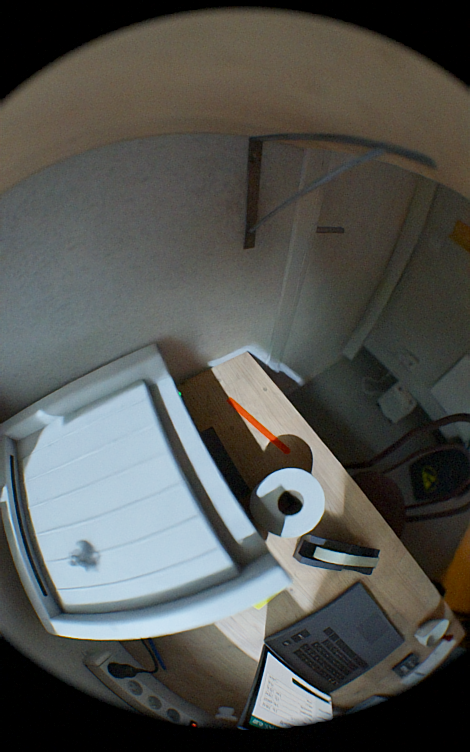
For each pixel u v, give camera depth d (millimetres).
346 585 218
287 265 411
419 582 170
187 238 262
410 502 863
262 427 432
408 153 62
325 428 1205
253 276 394
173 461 225
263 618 185
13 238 102
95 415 249
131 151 123
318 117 66
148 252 245
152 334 356
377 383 1425
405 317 1094
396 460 1052
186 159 166
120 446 228
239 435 422
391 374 1376
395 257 867
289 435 425
